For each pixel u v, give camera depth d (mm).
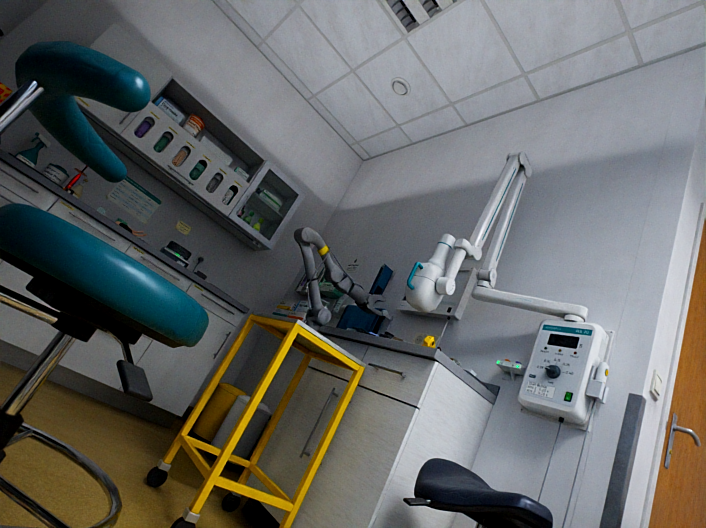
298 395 1956
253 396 1378
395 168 3666
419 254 2683
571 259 1873
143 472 1647
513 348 1812
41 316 620
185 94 2956
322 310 1728
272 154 3645
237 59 3455
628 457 1304
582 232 1917
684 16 2001
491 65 2689
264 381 1391
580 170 2149
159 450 2058
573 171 2179
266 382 1396
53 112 678
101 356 2352
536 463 1479
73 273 528
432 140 3491
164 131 2797
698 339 1751
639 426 1353
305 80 3633
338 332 1993
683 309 1631
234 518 1679
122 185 2922
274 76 3664
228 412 2589
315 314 1734
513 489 1481
